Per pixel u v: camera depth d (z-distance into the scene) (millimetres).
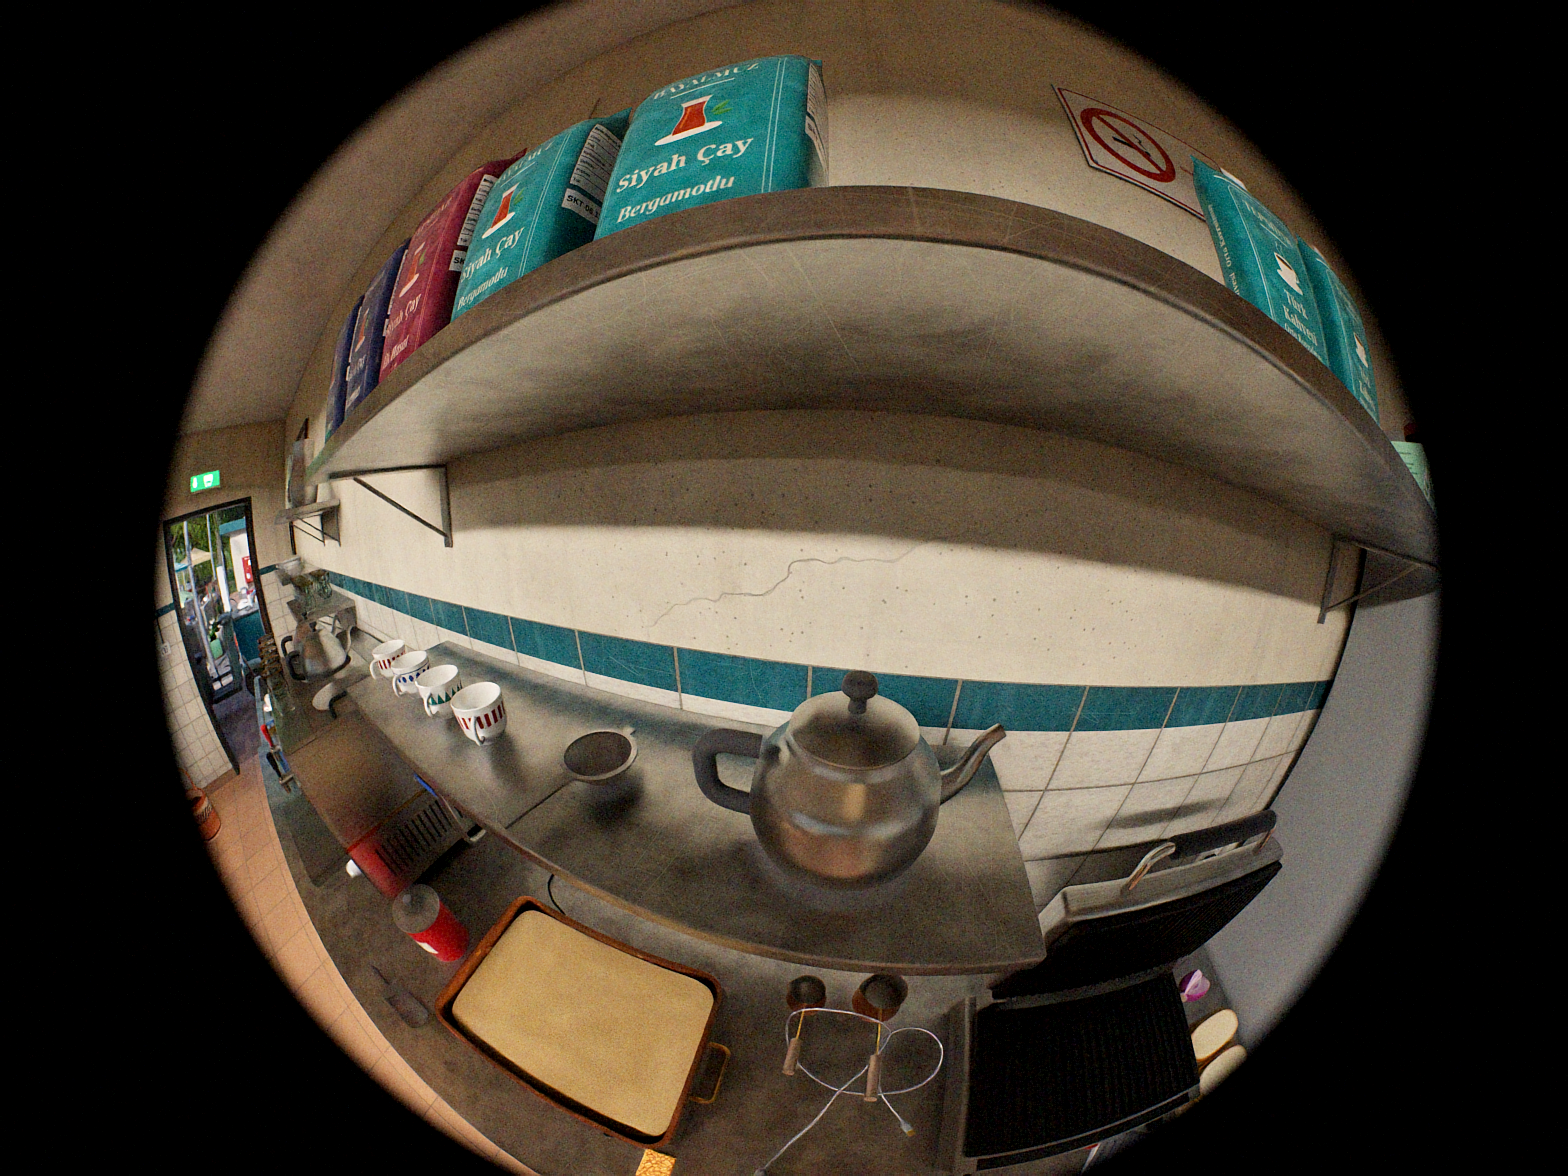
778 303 109
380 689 321
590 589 399
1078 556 284
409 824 412
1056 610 302
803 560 339
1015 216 54
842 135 197
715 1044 273
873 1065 220
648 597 384
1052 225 52
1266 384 51
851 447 304
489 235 103
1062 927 217
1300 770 204
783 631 362
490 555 427
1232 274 51
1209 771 295
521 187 90
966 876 204
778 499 329
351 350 167
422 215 275
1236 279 51
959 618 324
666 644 395
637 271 80
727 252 75
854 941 164
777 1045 305
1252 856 155
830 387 225
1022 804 365
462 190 93
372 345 146
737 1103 195
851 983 422
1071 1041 174
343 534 605
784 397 258
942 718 354
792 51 135
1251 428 88
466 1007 172
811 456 312
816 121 79
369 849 294
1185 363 75
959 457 287
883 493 309
